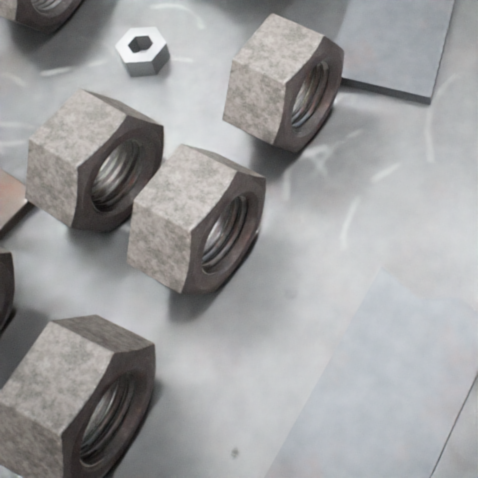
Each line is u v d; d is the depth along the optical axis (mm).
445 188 368
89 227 348
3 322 342
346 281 346
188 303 346
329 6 437
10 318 348
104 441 304
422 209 363
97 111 342
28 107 413
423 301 332
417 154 379
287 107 349
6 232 371
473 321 326
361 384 315
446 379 313
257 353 331
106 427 309
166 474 307
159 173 322
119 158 373
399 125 390
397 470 296
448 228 357
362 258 351
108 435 306
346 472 297
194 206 312
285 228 363
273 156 385
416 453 299
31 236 370
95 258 361
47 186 340
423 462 297
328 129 391
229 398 321
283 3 441
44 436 271
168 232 312
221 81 413
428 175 373
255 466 306
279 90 346
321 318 337
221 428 315
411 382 314
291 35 358
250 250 358
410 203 365
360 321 329
